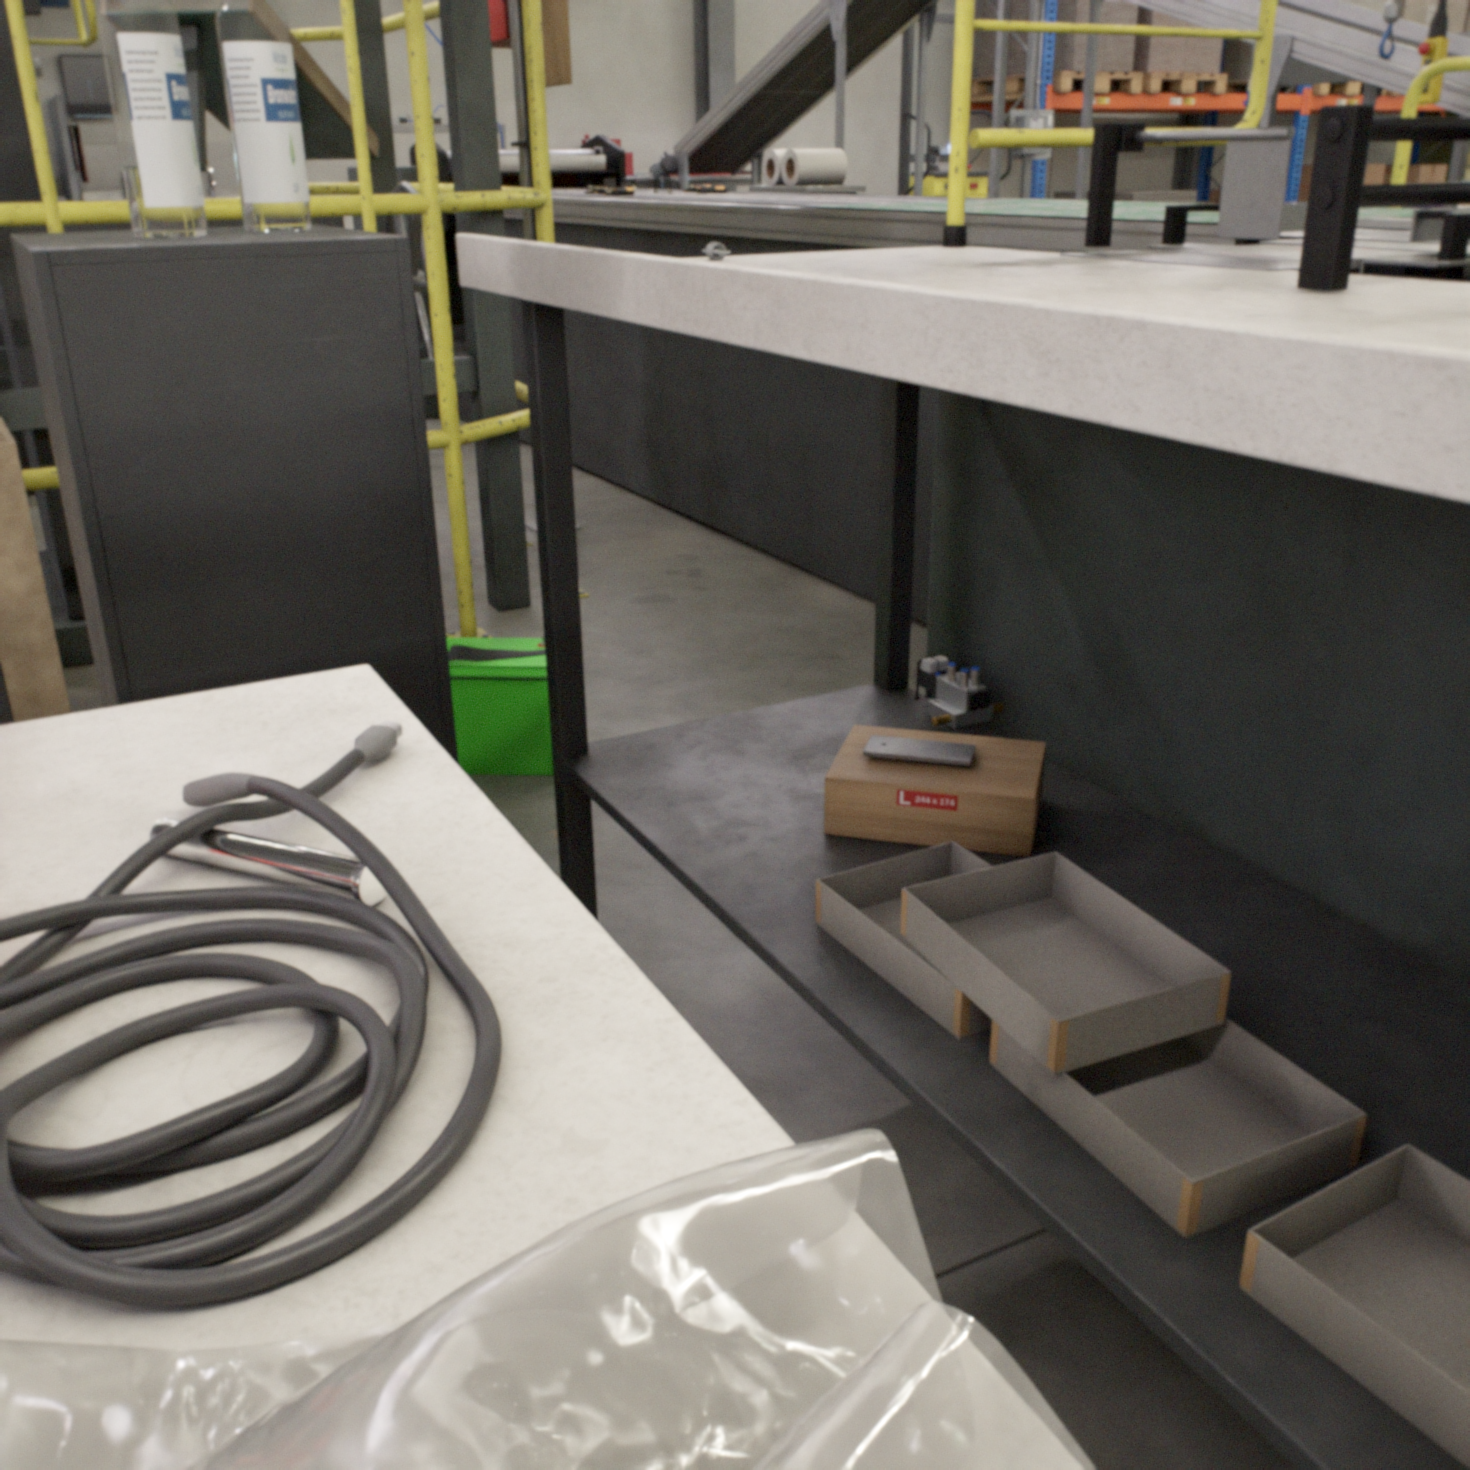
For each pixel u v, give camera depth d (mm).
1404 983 1348
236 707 585
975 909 1366
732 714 2024
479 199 3123
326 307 1617
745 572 3898
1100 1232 1042
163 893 419
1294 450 663
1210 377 699
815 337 1017
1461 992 1332
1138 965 1283
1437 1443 867
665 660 3221
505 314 3335
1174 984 1247
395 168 3929
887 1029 1288
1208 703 1651
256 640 1706
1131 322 740
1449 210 1603
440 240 3037
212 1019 365
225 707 585
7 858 459
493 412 3400
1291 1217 992
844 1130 1656
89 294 1501
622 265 1285
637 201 4269
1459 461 589
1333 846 1527
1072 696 1866
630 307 1287
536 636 3396
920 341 906
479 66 3124
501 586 3559
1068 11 10591
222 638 1686
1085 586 1802
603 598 3684
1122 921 1302
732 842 1645
